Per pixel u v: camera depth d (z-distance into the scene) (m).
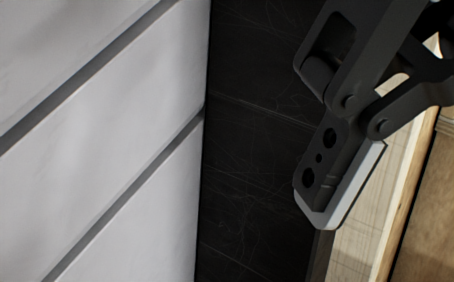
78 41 0.408
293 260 0.637
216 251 0.679
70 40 0.401
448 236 1.081
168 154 0.570
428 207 1.069
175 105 0.543
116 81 0.459
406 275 1.163
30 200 0.425
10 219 0.415
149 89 0.499
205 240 0.678
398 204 0.970
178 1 0.491
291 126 0.556
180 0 0.492
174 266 0.662
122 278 0.575
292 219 0.610
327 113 0.271
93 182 0.481
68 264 0.496
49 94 0.407
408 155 0.881
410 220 1.098
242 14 0.521
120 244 0.550
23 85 0.381
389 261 1.124
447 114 0.956
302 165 0.279
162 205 0.590
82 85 0.430
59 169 0.440
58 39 0.392
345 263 1.014
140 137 0.514
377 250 0.973
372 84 0.245
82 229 0.491
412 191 1.047
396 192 0.909
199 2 0.515
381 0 0.232
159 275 0.639
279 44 0.521
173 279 0.672
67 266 0.495
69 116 0.428
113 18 0.430
